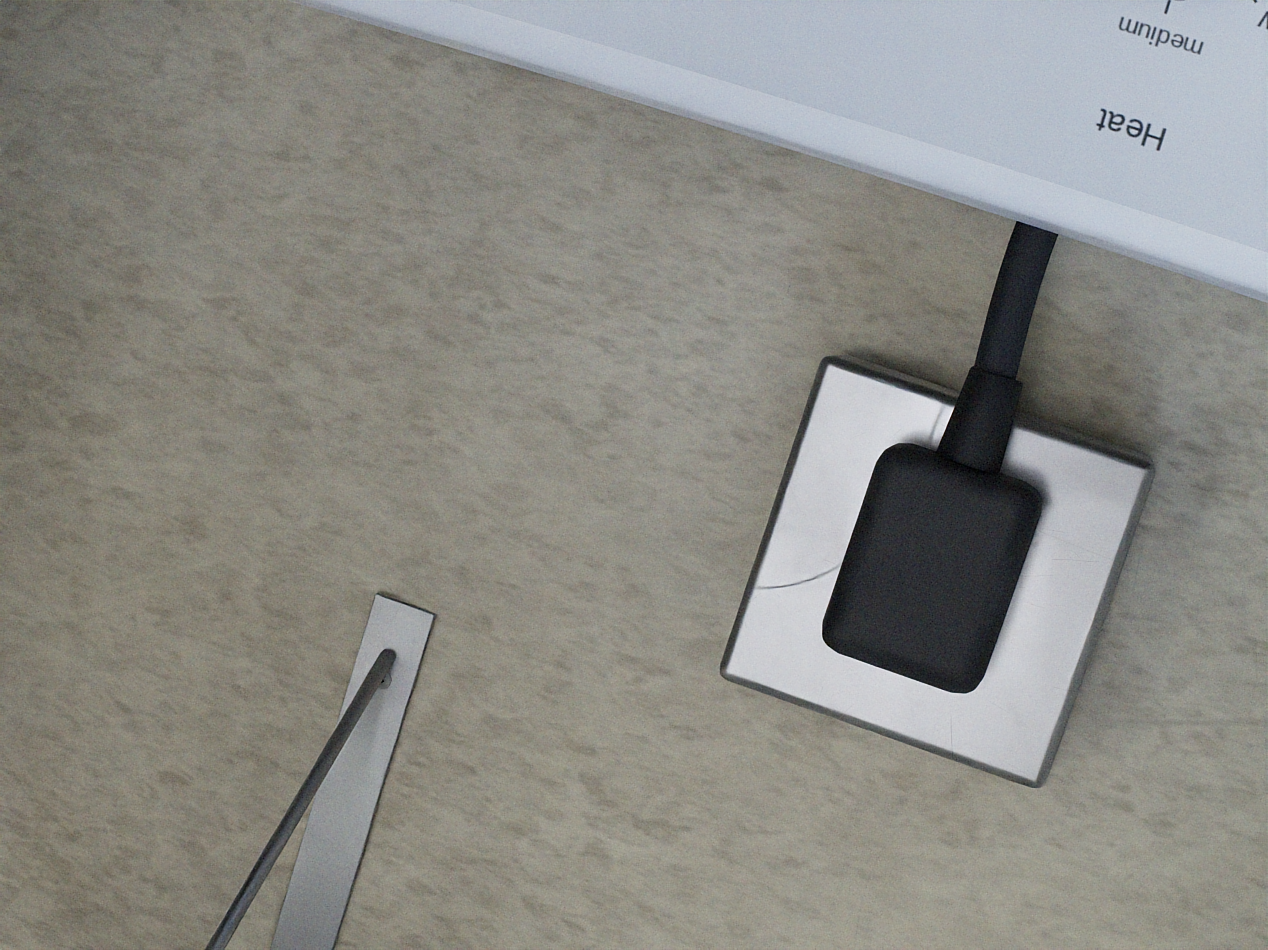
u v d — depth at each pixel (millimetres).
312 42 778
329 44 777
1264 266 510
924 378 736
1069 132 514
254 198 787
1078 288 722
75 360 809
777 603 707
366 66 774
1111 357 721
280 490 793
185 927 815
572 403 765
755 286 747
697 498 757
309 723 797
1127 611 725
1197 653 721
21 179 809
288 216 785
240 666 802
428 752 787
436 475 779
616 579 766
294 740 799
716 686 760
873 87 525
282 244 786
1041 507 670
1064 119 514
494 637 778
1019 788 738
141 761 814
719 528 756
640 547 763
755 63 532
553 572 771
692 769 764
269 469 793
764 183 744
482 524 776
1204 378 714
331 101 778
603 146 756
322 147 780
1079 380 724
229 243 791
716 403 753
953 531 653
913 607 658
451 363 774
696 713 763
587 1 540
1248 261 511
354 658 791
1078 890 736
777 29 528
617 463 763
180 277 796
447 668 783
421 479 780
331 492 788
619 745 770
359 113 776
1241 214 507
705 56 535
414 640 781
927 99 522
